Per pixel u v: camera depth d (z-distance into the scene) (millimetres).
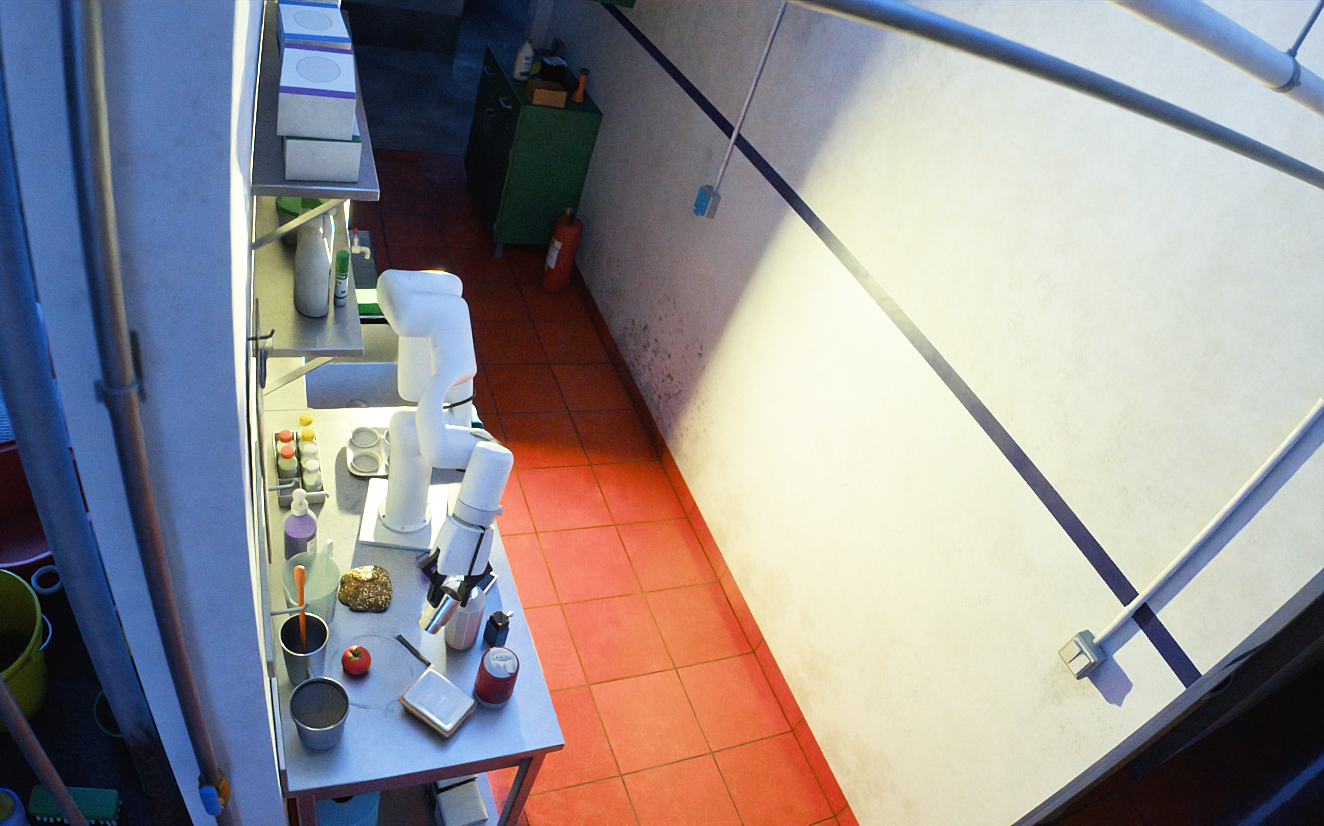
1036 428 1840
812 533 2629
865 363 2381
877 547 2350
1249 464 1380
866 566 2394
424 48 6525
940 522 2124
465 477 1395
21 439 659
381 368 2488
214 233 565
